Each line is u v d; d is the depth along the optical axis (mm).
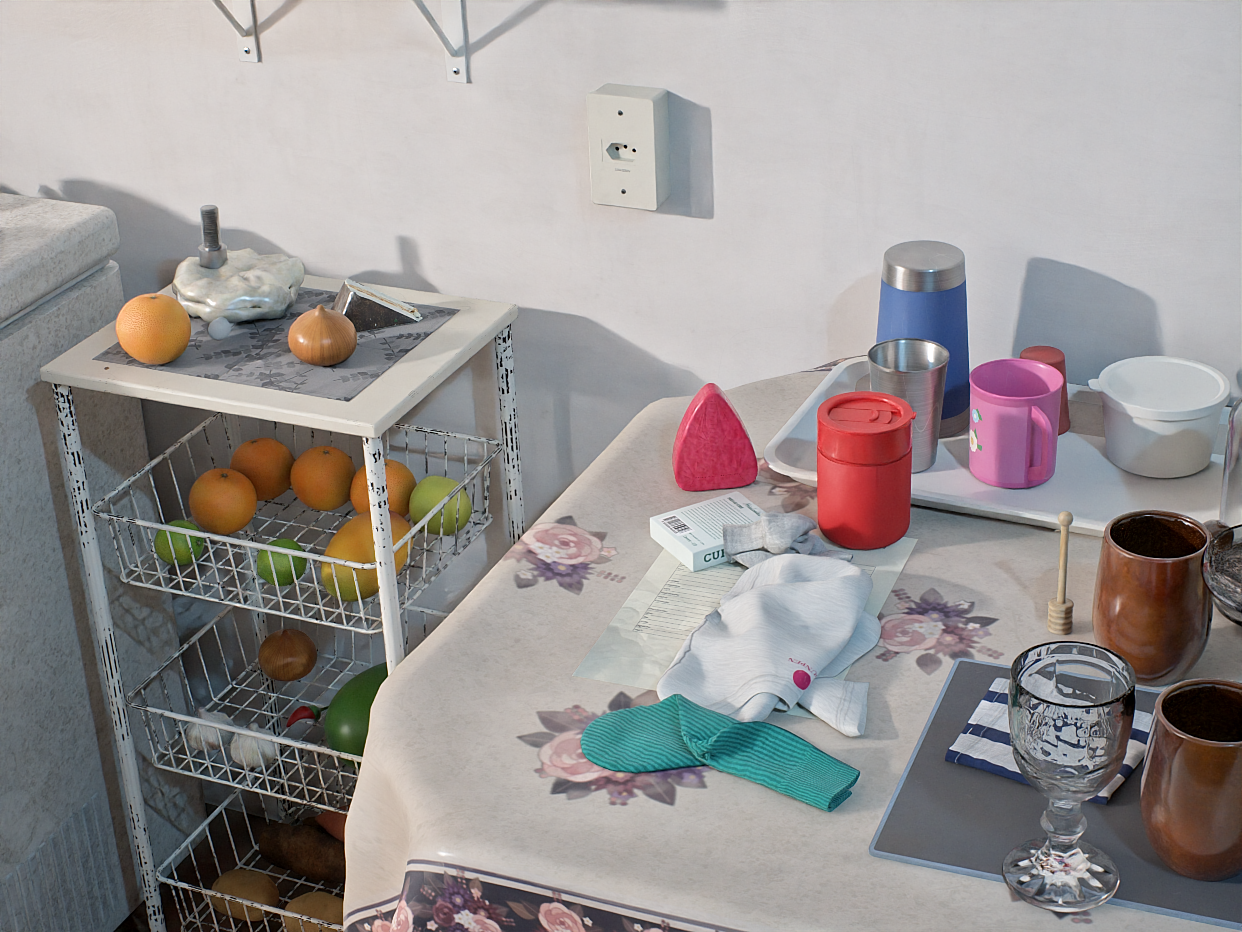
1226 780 1439
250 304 2296
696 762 1642
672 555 1926
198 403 2176
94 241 2406
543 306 2393
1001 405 1963
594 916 1522
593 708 1719
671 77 2206
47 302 2371
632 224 2301
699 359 2341
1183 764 1446
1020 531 1939
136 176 2548
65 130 2562
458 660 1774
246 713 2873
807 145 2177
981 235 2143
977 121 2092
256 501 2440
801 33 2127
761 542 1896
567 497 2003
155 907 2568
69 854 2535
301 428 2615
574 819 1588
